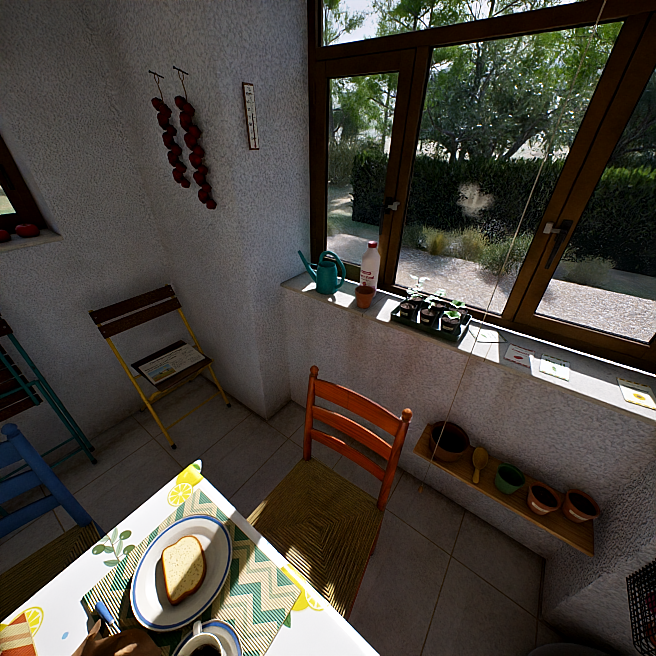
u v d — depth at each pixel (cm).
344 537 98.6
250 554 68.0
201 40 95.0
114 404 183.9
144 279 172.6
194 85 104.9
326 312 148.2
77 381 162.7
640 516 86.2
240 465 166.5
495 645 110.0
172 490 80.2
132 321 160.5
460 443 126.4
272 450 174.6
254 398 189.8
